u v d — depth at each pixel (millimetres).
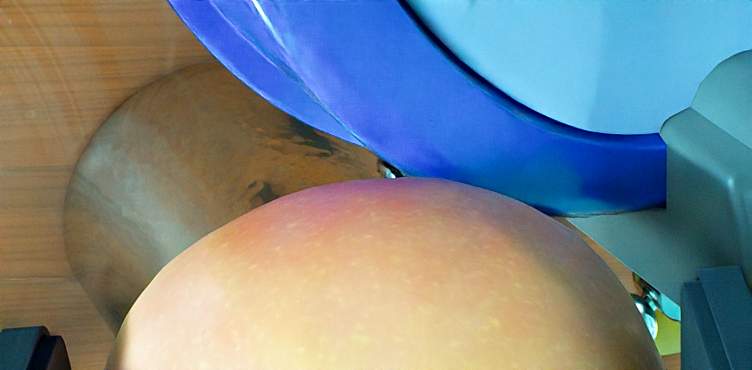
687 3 244
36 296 546
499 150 230
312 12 213
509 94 231
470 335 171
